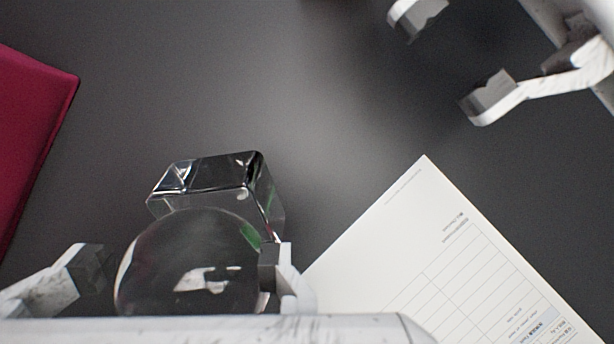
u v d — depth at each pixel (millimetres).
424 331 97
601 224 316
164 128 295
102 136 293
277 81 294
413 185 306
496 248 314
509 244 314
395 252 311
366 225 308
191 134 296
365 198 306
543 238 315
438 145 304
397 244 311
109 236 302
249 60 291
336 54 293
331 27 291
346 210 307
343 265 311
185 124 295
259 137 298
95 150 294
